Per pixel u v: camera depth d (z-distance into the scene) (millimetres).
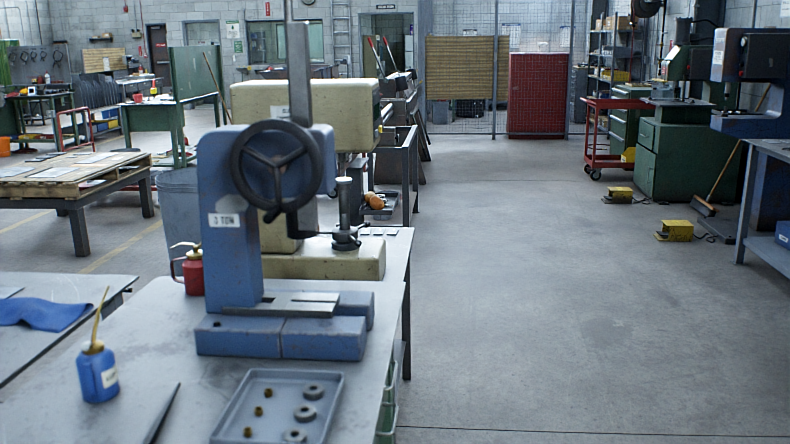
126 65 12244
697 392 2756
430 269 4310
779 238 4058
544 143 9194
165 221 4057
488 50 9254
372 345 1427
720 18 6385
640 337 3281
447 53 9324
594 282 4028
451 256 4556
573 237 4929
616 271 4206
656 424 2538
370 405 1193
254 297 1428
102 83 10190
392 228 2743
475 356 3128
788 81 4492
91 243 4980
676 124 5785
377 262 2052
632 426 2530
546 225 5251
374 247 2153
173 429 1123
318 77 9970
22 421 1144
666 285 3952
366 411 1174
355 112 1927
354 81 1964
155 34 18151
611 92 9293
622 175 7052
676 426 2519
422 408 2696
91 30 18140
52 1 18003
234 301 1423
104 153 5546
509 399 2749
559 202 5960
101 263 4521
